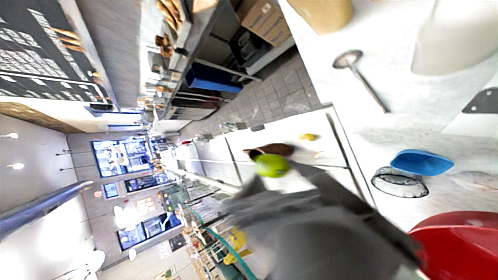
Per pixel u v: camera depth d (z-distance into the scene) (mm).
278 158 162
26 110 2769
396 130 313
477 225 185
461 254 260
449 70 246
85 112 3266
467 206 265
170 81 1551
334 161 443
